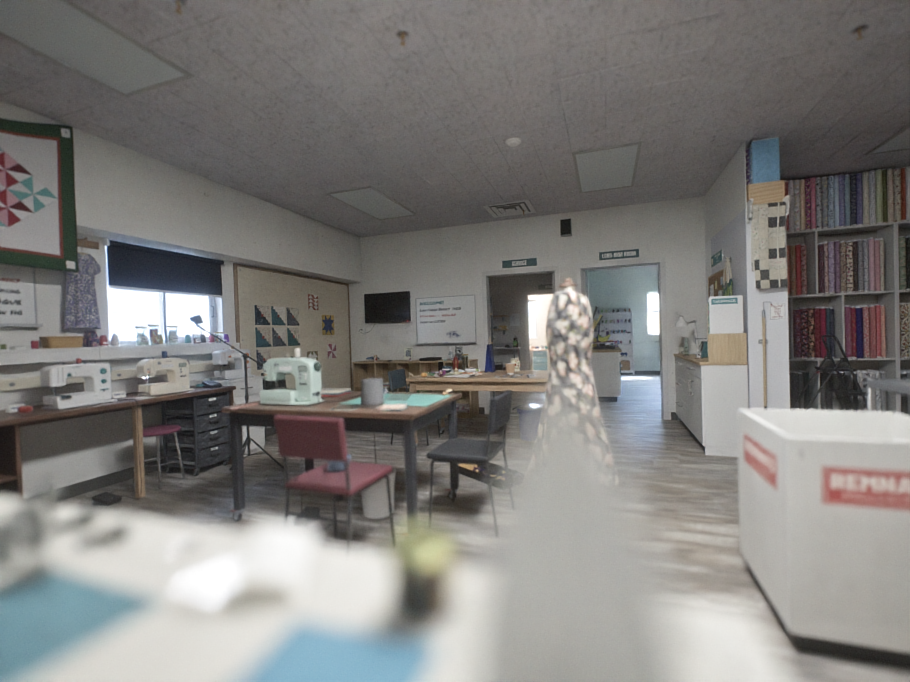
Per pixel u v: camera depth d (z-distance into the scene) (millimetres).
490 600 233
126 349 3603
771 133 3666
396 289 6773
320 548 562
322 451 2022
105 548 580
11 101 2843
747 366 3824
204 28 2238
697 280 5396
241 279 4933
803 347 4807
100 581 498
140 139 3422
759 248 3681
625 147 3834
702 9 2215
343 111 3096
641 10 2210
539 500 220
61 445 3299
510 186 4778
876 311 4596
